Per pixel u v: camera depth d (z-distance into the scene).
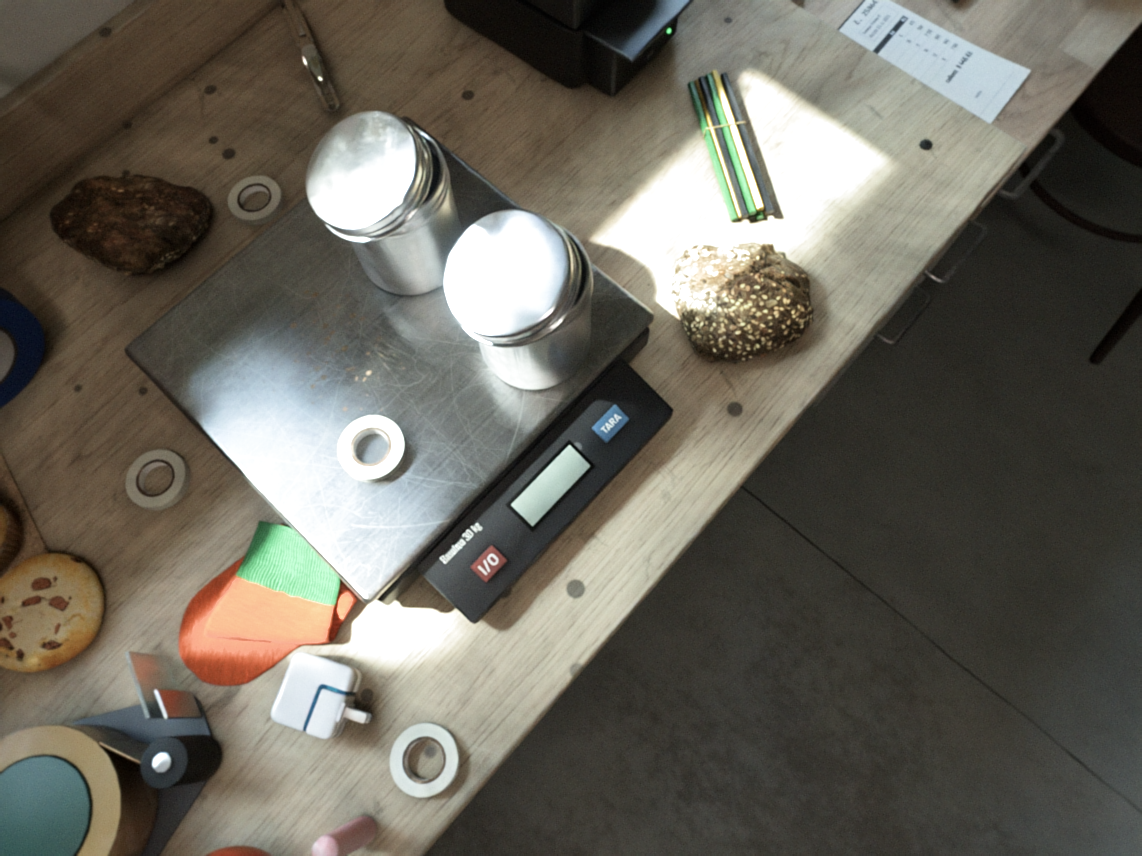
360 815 0.550
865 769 1.370
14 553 0.611
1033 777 1.359
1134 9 0.963
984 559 1.486
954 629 1.445
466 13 0.762
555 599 0.596
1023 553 1.487
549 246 0.498
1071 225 1.722
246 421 0.594
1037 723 1.388
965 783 1.359
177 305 0.630
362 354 0.611
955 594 1.466
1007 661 1.424
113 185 0.691
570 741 1.398
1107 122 1.258
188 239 0.677
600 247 0.697
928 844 1.329
